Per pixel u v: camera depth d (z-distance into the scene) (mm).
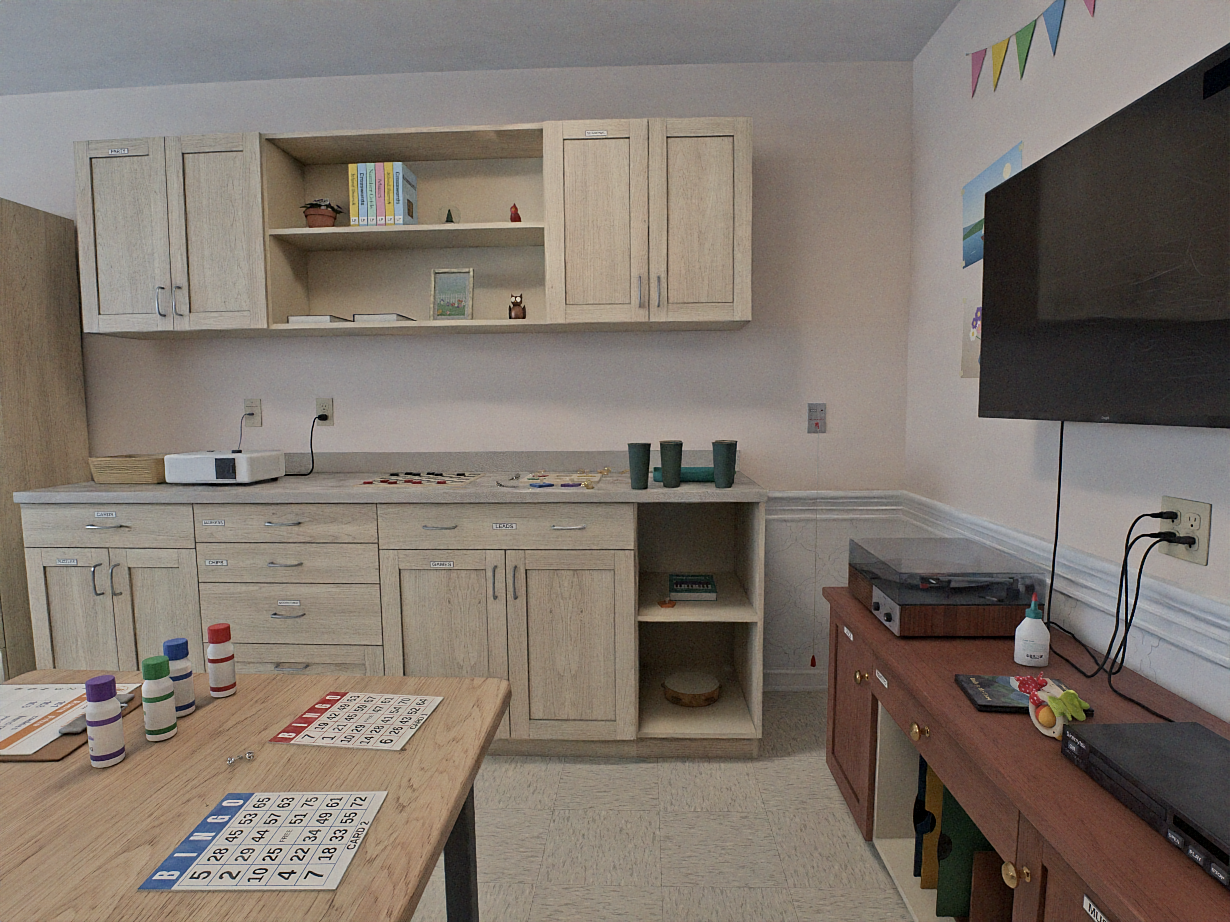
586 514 2040
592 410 2621
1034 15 1675
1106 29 1408
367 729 859
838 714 1901
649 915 1497
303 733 848
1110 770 891
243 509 2079
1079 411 1282
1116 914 710
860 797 1677
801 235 2530
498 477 2408
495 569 2066
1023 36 1720
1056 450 1622
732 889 1576
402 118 2545
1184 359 1021
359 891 570
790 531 2632
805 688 2676
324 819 669
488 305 2588
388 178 2346
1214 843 722
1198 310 992
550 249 2274
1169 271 1049
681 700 2297
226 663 956
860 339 2557
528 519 2048
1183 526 1219
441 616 2094
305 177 2569
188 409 2681
